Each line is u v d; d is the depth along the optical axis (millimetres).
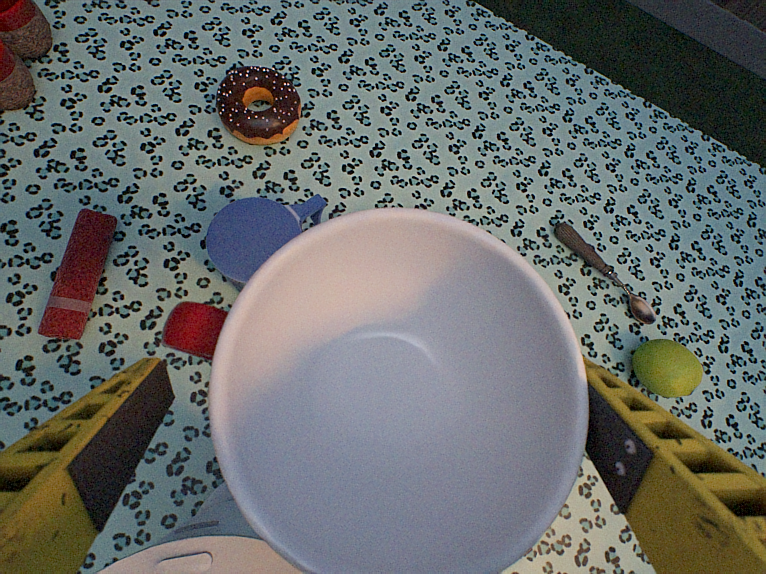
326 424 127
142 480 387
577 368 93
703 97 1794
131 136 475
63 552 66
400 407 133
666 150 609
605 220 556
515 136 568
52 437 73
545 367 105
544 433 100
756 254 585
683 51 1851
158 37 515
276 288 102
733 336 542
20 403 386
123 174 461
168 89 498
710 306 548
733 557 57
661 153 606
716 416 506
